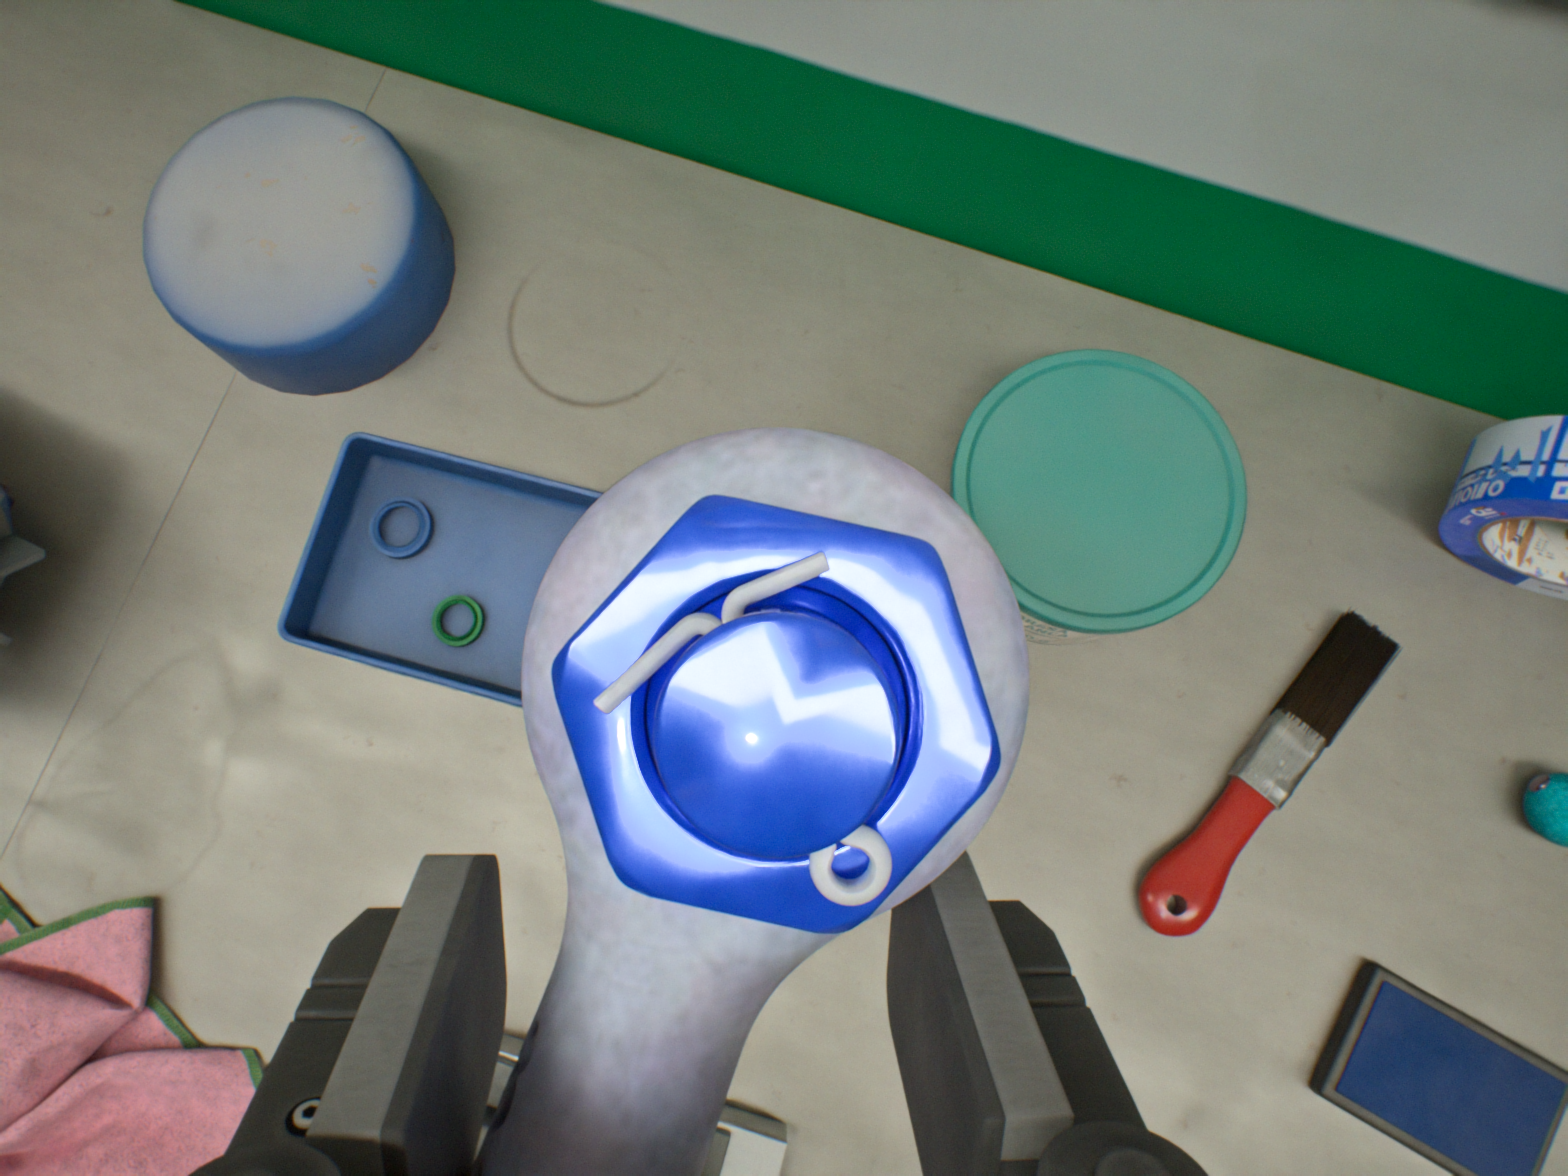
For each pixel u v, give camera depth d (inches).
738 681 2.89
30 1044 16.85
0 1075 16.58
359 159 19.16
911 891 3.93
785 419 20.50
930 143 18.55
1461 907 18.36
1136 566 16.40
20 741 19.62
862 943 18.51
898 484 3.86
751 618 2.90
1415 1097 17.28
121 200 21.86
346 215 18.93
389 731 19.48
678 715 2.90
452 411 20.72
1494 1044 17.41
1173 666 19.35
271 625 19.94
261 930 18.82
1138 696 19.25
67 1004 17.36
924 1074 3.87
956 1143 3.38
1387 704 19.10
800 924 3.23
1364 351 19.80
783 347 20.80
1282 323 19.90
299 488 20.48
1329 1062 17.56
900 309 20.90
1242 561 19.71
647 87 19.93
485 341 21.00
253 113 19.41
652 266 21.23
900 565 3.20
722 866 3.22
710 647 2.89
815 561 3.08
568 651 3.21
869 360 20.70
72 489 20.60
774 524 3.20
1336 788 18.83
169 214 19.04
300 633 19.38
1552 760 18.83
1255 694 19.20
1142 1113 17.83
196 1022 18.53
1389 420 20.19
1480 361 18.83
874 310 20.91
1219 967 18.27
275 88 22.31
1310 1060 17.93
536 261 21.32
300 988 18.60
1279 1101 17.81
